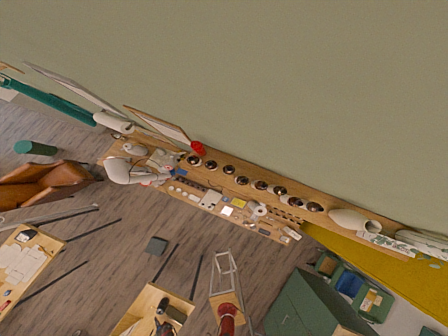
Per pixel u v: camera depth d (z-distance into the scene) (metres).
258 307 2.048
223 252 2.050
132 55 0.211
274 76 0.146
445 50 0.081
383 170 0.243
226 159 0.675
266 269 2.119
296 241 2.174
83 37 0.217
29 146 2.051
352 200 0.581
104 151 2.382
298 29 0.100
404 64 0.095
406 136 0.153
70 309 2.051
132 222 2.219
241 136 0.366
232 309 1.272
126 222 2.219
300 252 2.151
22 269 1.338
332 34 0.095
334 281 1.680
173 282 2.097
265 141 0.333
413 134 0.146
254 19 0.104
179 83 0.235
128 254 2.153
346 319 1.375
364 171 0.276
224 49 0.139
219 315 1.281
